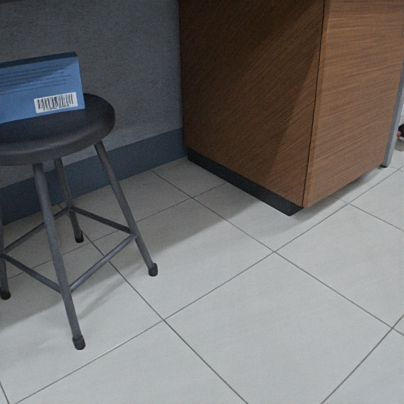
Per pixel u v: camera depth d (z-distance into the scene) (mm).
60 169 1005
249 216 1327
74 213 1128
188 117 1560
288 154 1210
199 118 1505
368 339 879
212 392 777
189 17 1340
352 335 892
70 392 769
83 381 794
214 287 1045
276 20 1059
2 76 698
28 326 919
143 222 1302
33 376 797
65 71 743
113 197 1439
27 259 1138
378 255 1139
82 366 829
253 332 912
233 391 779
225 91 1335
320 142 1129
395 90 1338
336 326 918
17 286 1039
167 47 1437
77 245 1199
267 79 1167
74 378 799
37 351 856
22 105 741
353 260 1124
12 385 774
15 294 1012
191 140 1600
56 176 1354
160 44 1412
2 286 971
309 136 1120
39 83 734
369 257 1132
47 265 1117
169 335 907
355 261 1120
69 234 1247
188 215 1335
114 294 1022
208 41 1310
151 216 1332
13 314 950
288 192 1268
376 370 804
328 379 794
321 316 948
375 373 797
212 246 1194
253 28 1135
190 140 1606
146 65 1411
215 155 1508
